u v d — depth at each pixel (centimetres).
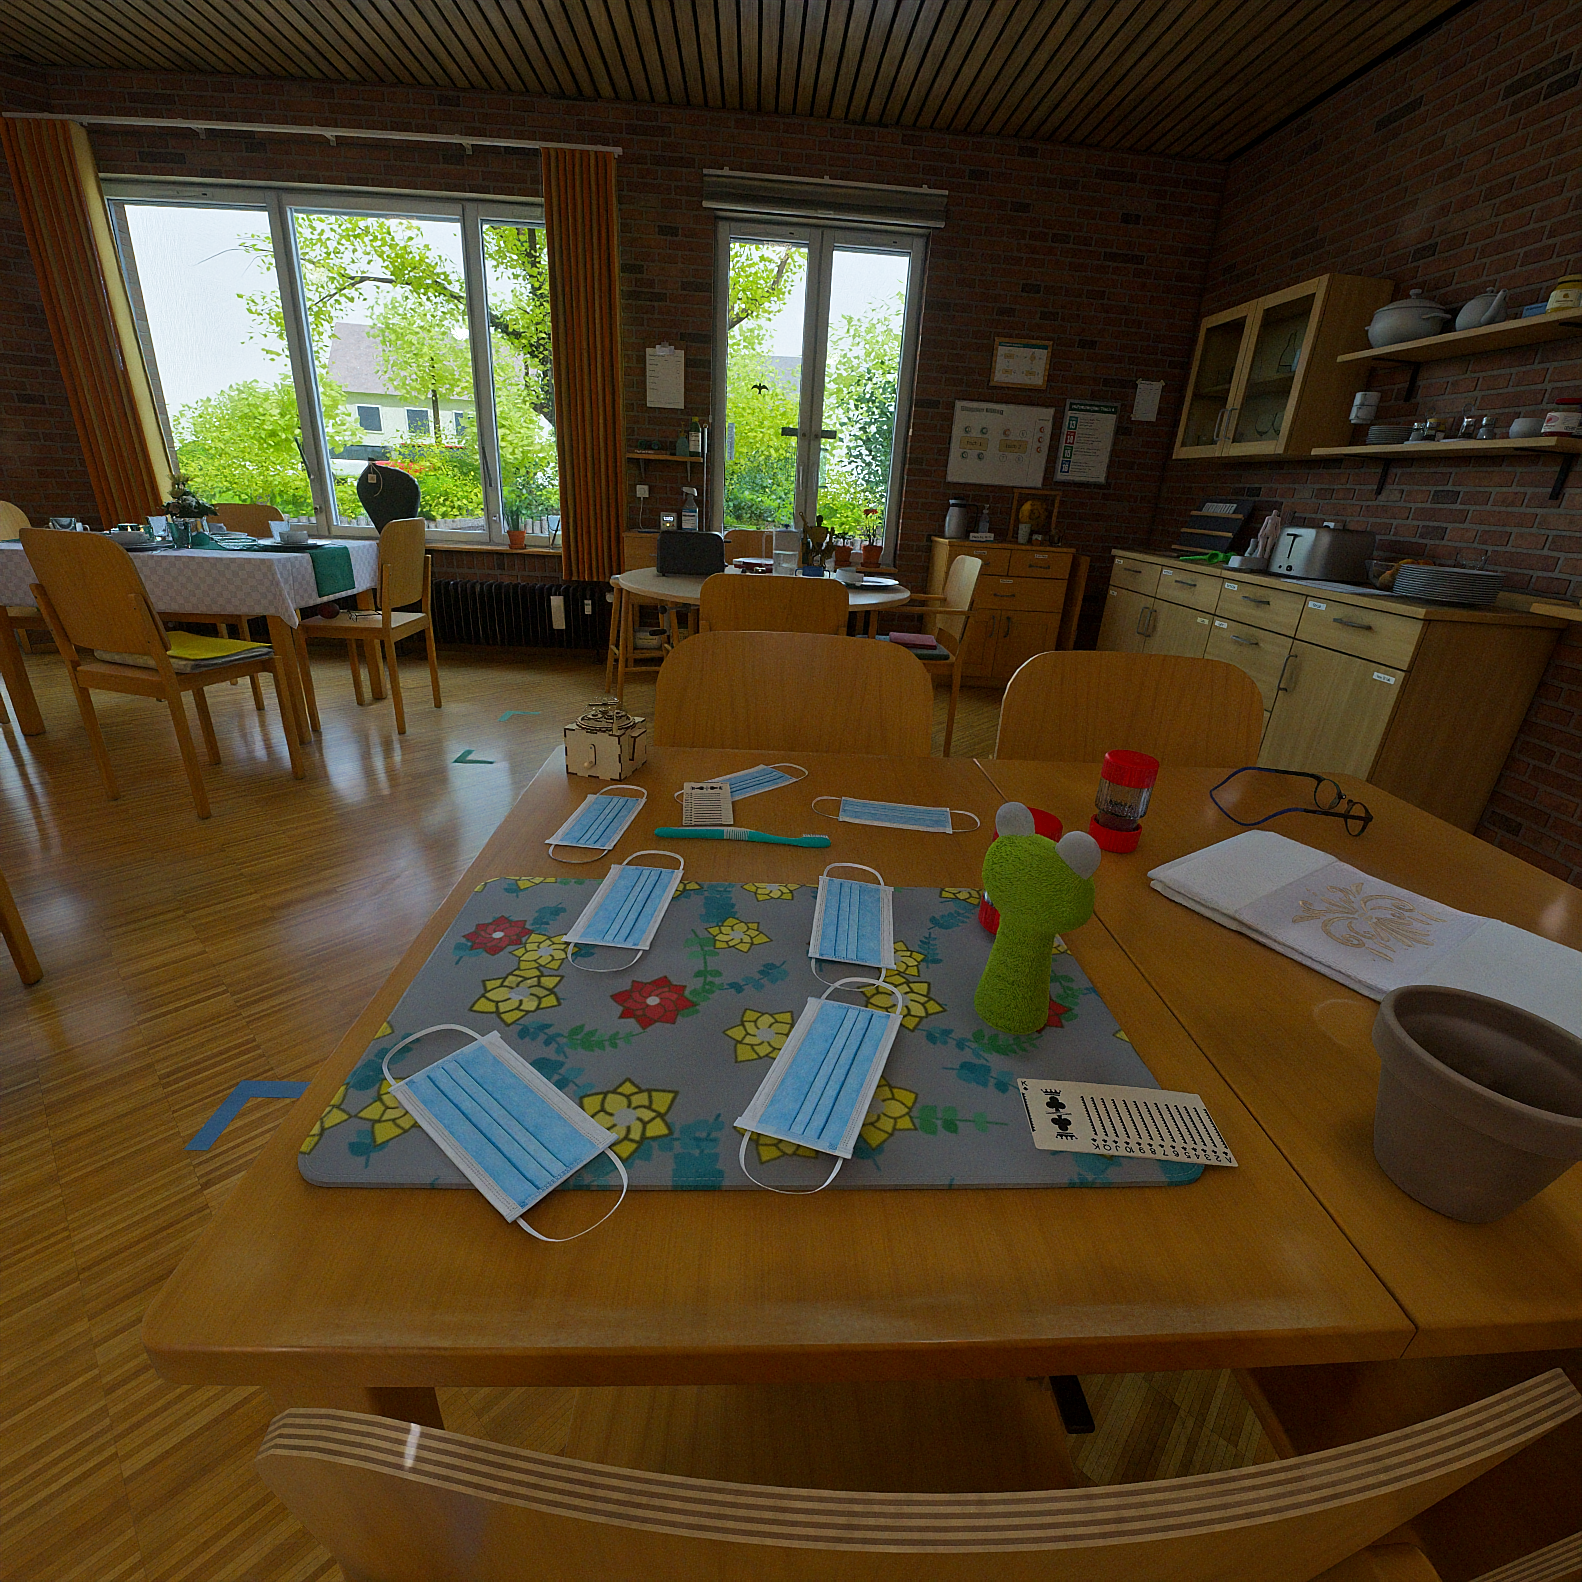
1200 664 114.5
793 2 282.3
